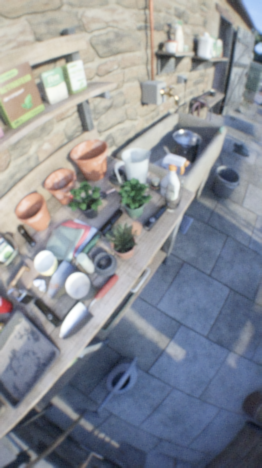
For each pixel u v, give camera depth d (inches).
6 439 15.34
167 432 31.05
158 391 39.89
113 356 46.68
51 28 13.54
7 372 17.20
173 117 55.16
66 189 28.57
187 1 23.97
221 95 75.44
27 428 23.29
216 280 57.54
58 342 20.54
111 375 36.88
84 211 27.73
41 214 26.62
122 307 46.20
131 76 34.52
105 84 22.37
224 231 66.86
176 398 38.05
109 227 28.47
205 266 60.23
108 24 19.47
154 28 26.92
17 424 18.97
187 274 59.30
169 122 54.56
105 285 23.54
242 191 77.30
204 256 62.18
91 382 41.99
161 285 57.99
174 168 26.24
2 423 11.57
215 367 42.17
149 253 26.96
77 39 16.44
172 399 37.99
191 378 41.26
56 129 28.77
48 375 17.85
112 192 33.59
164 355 46.13
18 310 22.79
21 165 26.42
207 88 75.85
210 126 53.14
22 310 22.82
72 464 16.89
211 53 47.23
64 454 19.91
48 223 30.15
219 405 34.48
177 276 59.21
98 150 34.44
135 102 41.74
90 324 21.96
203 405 35.46
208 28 40.89
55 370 18.35
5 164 23.59
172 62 40.93
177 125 60.96
